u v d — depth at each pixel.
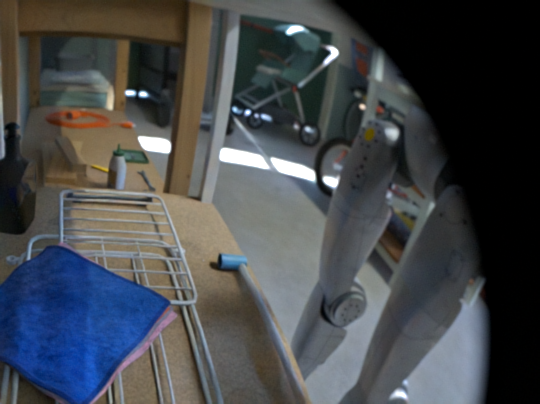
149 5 0.679
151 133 2.229
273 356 0.578
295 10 0.289
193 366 0.567
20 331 0.581
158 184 1.262
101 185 1.235
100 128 1.697
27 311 0.612
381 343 0.378
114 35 0.781
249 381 0.545
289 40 2.229
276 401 0.518
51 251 0.711
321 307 0.649
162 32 0.732
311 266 1.284
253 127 2.637
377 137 0.367
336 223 0.498
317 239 1.436
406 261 0.321
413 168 0.308
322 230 1.502
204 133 2.351
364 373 0.432
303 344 0.679
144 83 2.728
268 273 1.234
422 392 0.852
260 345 0.595
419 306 0.296
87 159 1.397
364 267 1.320
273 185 1.803
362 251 0.494
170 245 0.734
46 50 2.759
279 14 0.380
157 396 0.531
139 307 0.621
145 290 0.637
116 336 0.580
